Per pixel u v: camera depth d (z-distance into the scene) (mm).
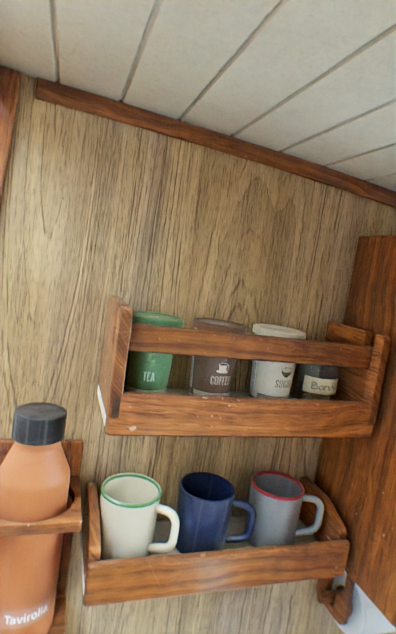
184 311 580
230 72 387
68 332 535
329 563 561
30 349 524
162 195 549
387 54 314
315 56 334
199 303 585
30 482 451
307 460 680
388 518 534
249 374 625
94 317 543
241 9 294
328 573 563
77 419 554
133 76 434
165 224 555
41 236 510
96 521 497
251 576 524
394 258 574
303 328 643
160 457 599
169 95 465
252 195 587
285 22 299
